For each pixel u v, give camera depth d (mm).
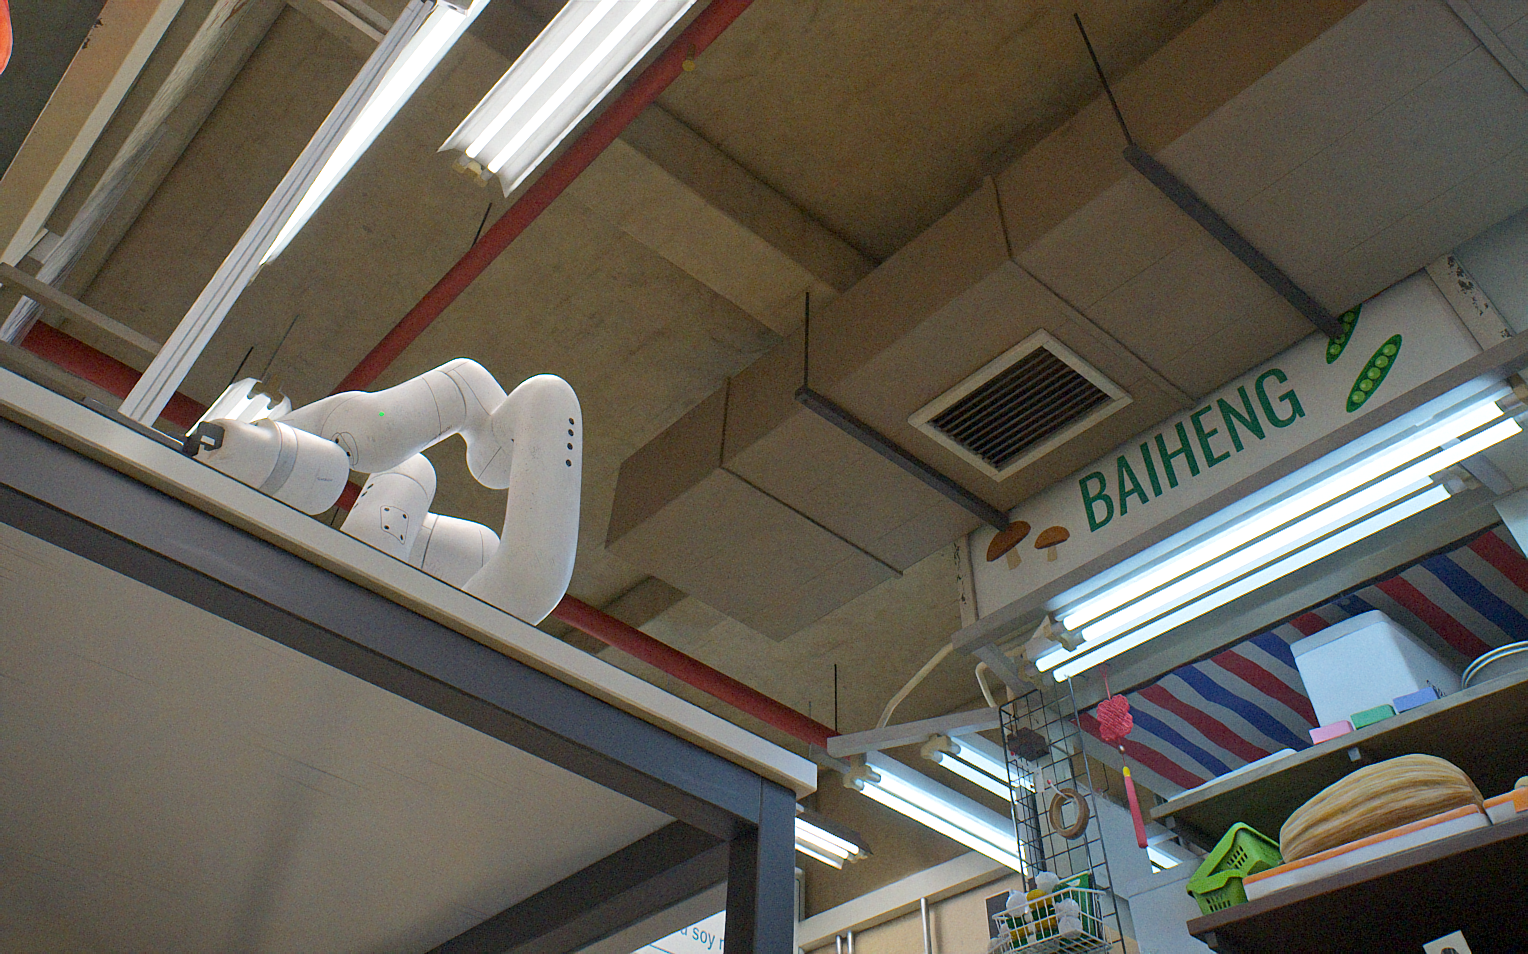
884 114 3434
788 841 695
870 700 5384
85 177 2348
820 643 5121
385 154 3620
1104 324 2915
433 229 3794
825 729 4850
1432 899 2105
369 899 857
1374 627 2531
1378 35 2393
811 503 3400
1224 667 2796
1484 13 2351
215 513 584
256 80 3479
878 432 3199
